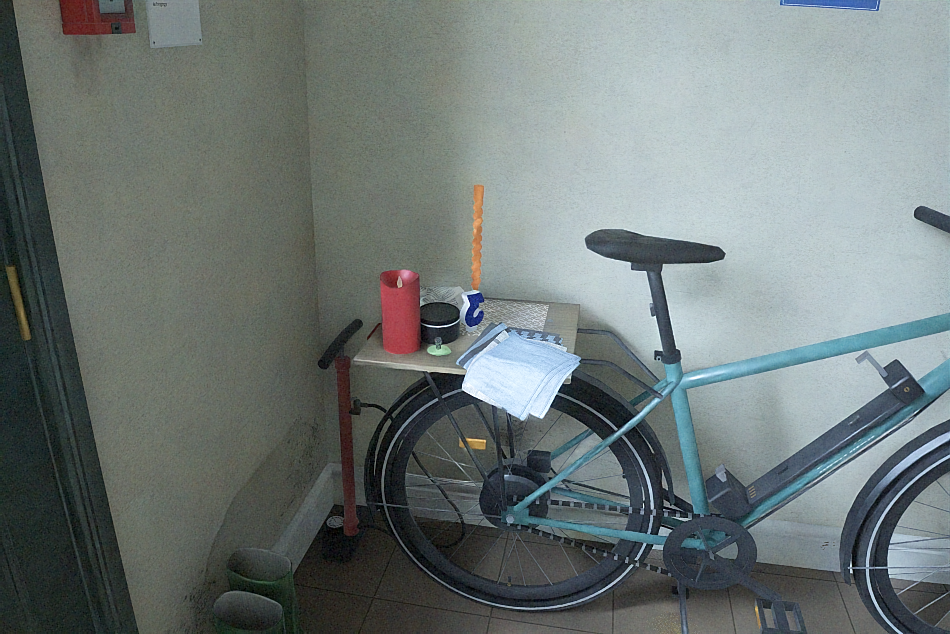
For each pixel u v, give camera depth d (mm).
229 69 1354
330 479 2112
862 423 1422
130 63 1066
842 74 1492
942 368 1362
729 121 1571
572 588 1720
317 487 2022
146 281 1166
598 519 2008
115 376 1108
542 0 1547
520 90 1628
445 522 2097
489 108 1656
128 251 1111
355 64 1672
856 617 1778
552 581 1885
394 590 1839
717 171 1616
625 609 1798
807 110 1532
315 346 1940
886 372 1401
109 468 1112
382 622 1739
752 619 1771
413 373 1958
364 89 1691
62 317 951
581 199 1697
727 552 1973
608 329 1808
